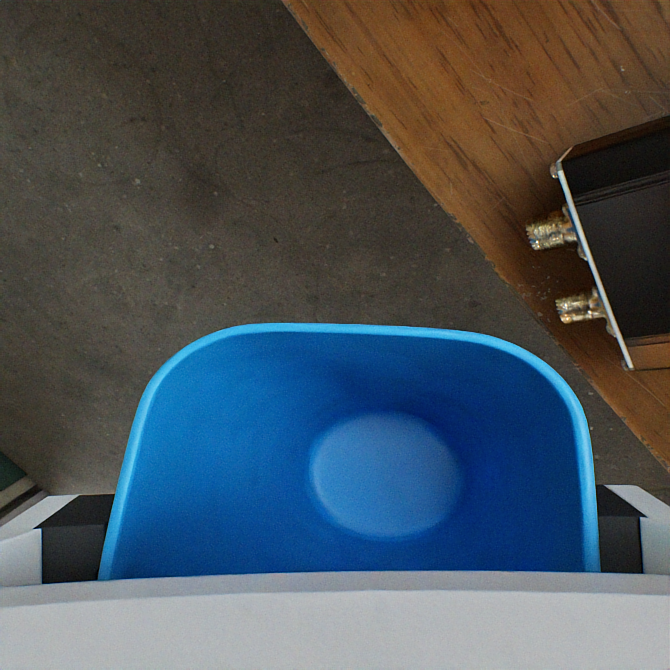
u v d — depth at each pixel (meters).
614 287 0.187
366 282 1.117
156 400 0.093
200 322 1.340
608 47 0.187
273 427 0.146
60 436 1.813
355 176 1.010
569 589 0.052
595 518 0.080
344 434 0.183
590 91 0.194
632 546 0.089
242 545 0.126
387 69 0.212
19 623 0.050
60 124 1.181
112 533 0.087
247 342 0.098
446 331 0.089
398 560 0.152
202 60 1.004
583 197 0.176
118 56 1.057
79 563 0.091
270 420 0.141
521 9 0.190
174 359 0.093
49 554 0.090
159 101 1.074
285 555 0.138
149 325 1.407
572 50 0.191
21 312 1.552
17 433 1.888
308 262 1.141
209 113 1.049
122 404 1.618
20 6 1.078
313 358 0.112
